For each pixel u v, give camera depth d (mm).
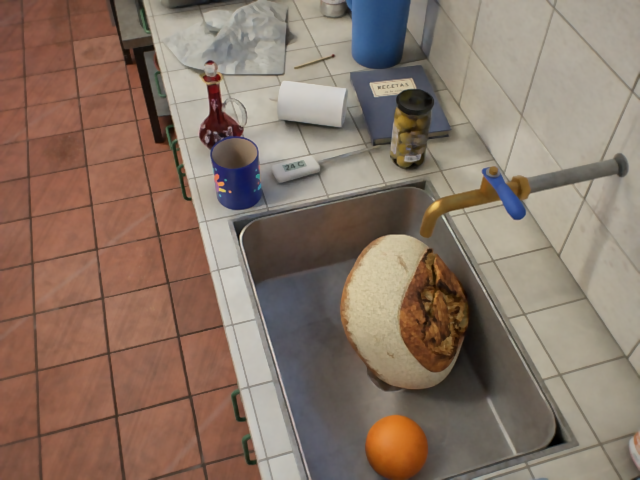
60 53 2959
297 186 1236
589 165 917
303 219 1220
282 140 1314
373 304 1042
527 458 914
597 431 941
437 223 1223
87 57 2943
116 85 2822
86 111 2714
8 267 2217
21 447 1829
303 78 1438
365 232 1302
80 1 3223
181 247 2275
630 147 905
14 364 1989
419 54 1496
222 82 1427
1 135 2620
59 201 2402
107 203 2398
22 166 2512
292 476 897
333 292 1306
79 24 3101
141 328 2071
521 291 1091
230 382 1958
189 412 1898
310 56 1488
